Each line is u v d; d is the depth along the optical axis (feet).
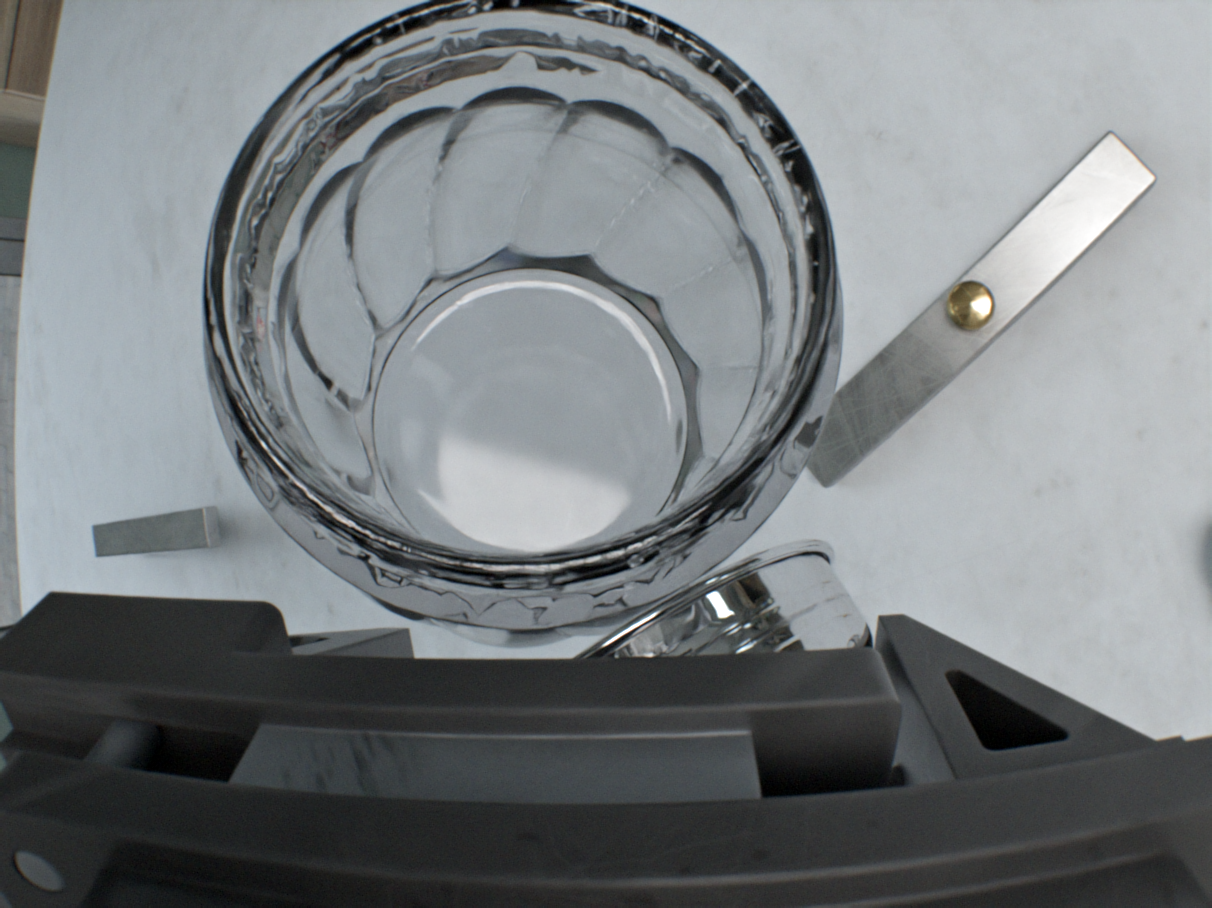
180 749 0.231
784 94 1.334
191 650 0.230
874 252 1.281
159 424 2.288
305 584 1.979
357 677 0.219
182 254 2.199
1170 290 1.050
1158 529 1.079
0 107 3.576
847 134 1.287
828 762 0.207
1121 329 1.094
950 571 1.248
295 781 0.190
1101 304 1.108
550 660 0.224
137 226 2.337
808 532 1.363
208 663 0.224
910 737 0.331
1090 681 1.136
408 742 0.205
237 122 2.059
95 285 2.493
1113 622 1.117
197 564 2.221
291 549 1.997
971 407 1.221
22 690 0.215
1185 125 1.009
